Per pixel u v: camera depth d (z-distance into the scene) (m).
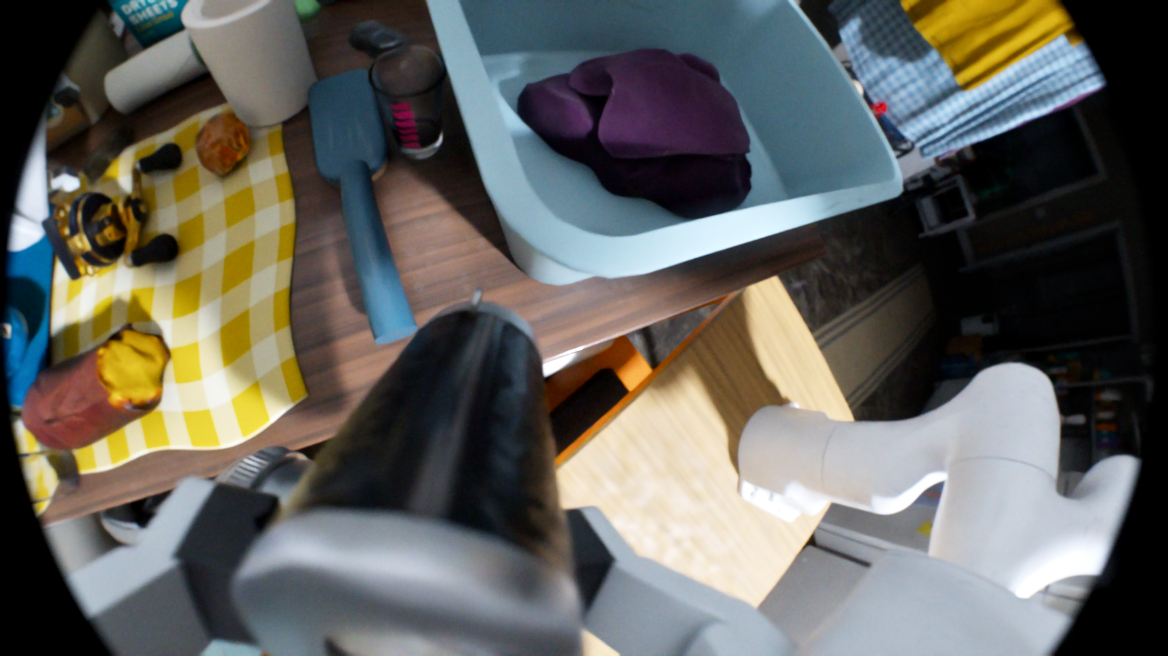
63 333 0.110
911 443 0.255
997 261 2.415
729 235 0.140
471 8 0.205
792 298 1.695
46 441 0.069
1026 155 2.875
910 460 0.254
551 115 0.233
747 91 0.331
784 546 0.473
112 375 0.103
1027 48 0.240
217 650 0.456
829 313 1.788
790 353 0.533
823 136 0.280
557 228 0.116
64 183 0.087
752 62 0.309
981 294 3.264
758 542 0.458
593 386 1.023
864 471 0.287
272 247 0.190
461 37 0.118
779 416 0.455
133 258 0.133
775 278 0.549
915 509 1.108
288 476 0.053
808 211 0.163
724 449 0.463
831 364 1.722
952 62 0.392
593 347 0.559
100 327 0.128
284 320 0.187
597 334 0.253
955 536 0.164
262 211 0.190
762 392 0.500
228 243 0.179
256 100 0.168
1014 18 0.230
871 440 0.298
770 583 0.454
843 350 1.778
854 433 0.326
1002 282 3.462
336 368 0.195
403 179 0.228
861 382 1.803
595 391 1.022
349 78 0.205
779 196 0.341
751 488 0.456
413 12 0.252
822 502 0.390
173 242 0.157
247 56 0.134
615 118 0.223
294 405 0.182
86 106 0.107
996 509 0.143
